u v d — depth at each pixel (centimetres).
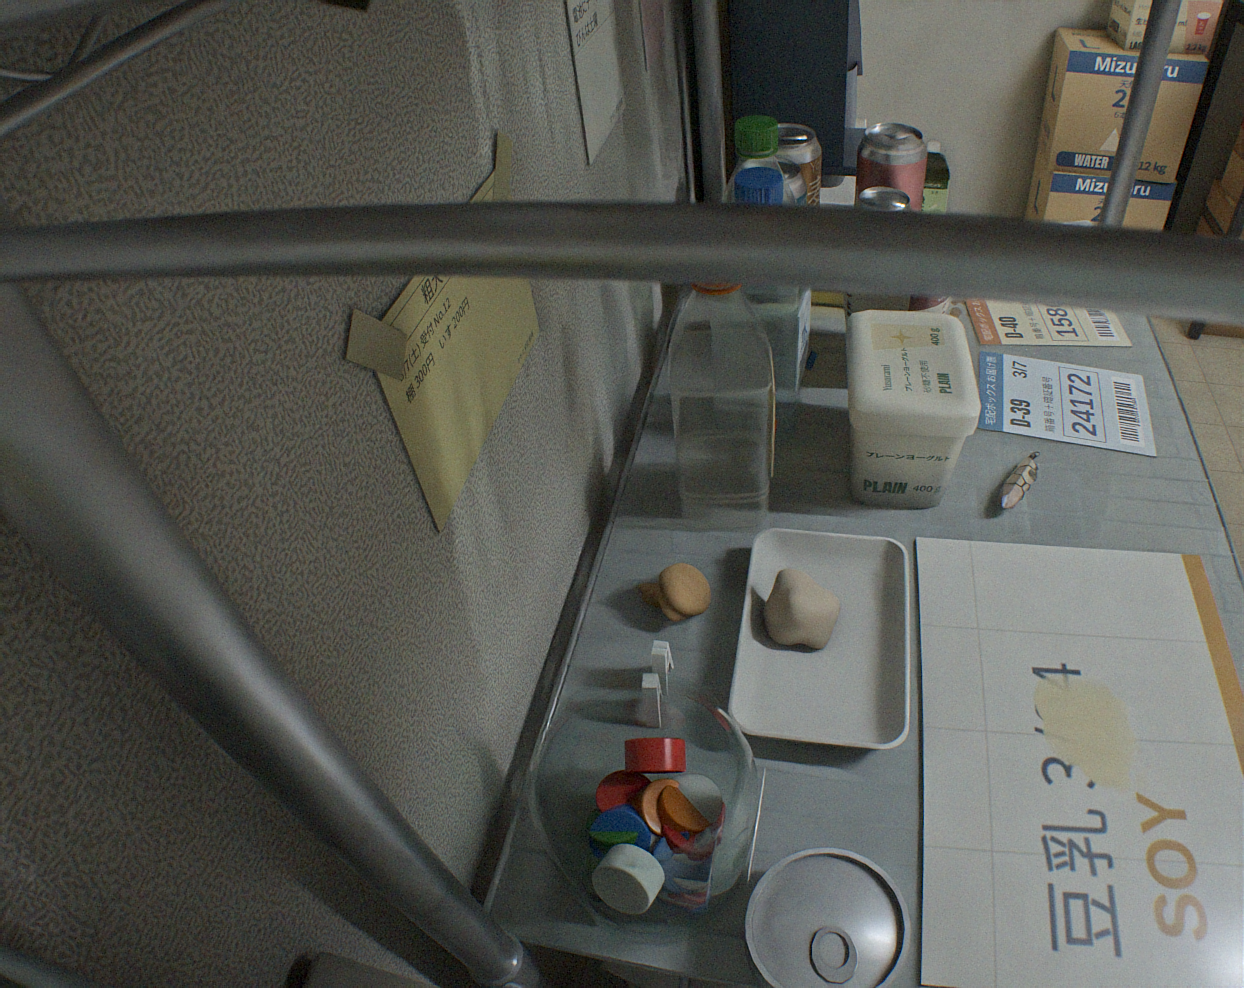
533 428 47.1
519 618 47.6
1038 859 38.0
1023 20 181.4
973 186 216.9
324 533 27.5
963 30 187.6
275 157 22.8
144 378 19.0
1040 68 188.5
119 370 18.2
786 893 36.8
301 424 25.7
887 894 36.1
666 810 37.4
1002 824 39.6
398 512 32.6
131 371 18.6
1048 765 41.4
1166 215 186.3
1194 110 165.5
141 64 17.4
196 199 20.0
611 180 58.0
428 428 34.1
